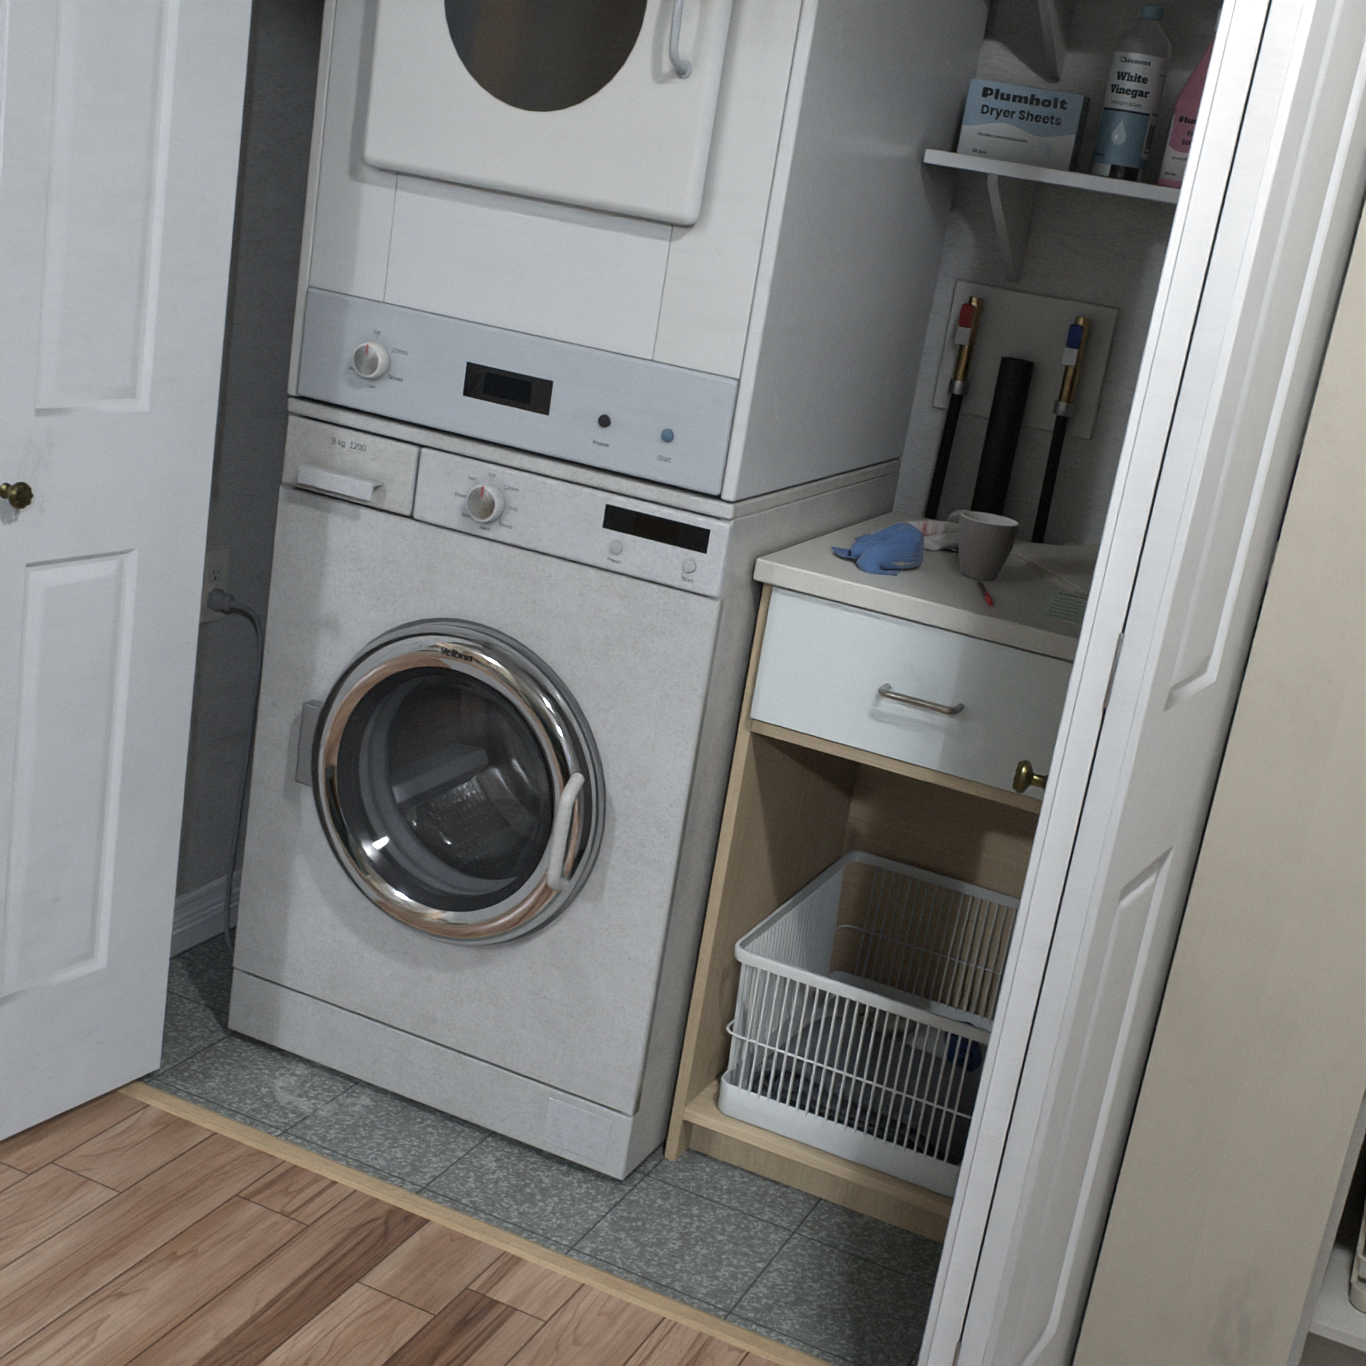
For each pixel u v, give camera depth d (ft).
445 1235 8.203
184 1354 7.184
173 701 8.431
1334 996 6.579
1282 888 6.577
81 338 7.422
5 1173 8.123
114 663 8.084
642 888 8.390
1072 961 5.831
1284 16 5.071
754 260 7.587
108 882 8.411
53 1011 8.320
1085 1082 6.300
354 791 8.829
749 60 7.434
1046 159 8.942
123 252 7.486
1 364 7.118
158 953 8.815
